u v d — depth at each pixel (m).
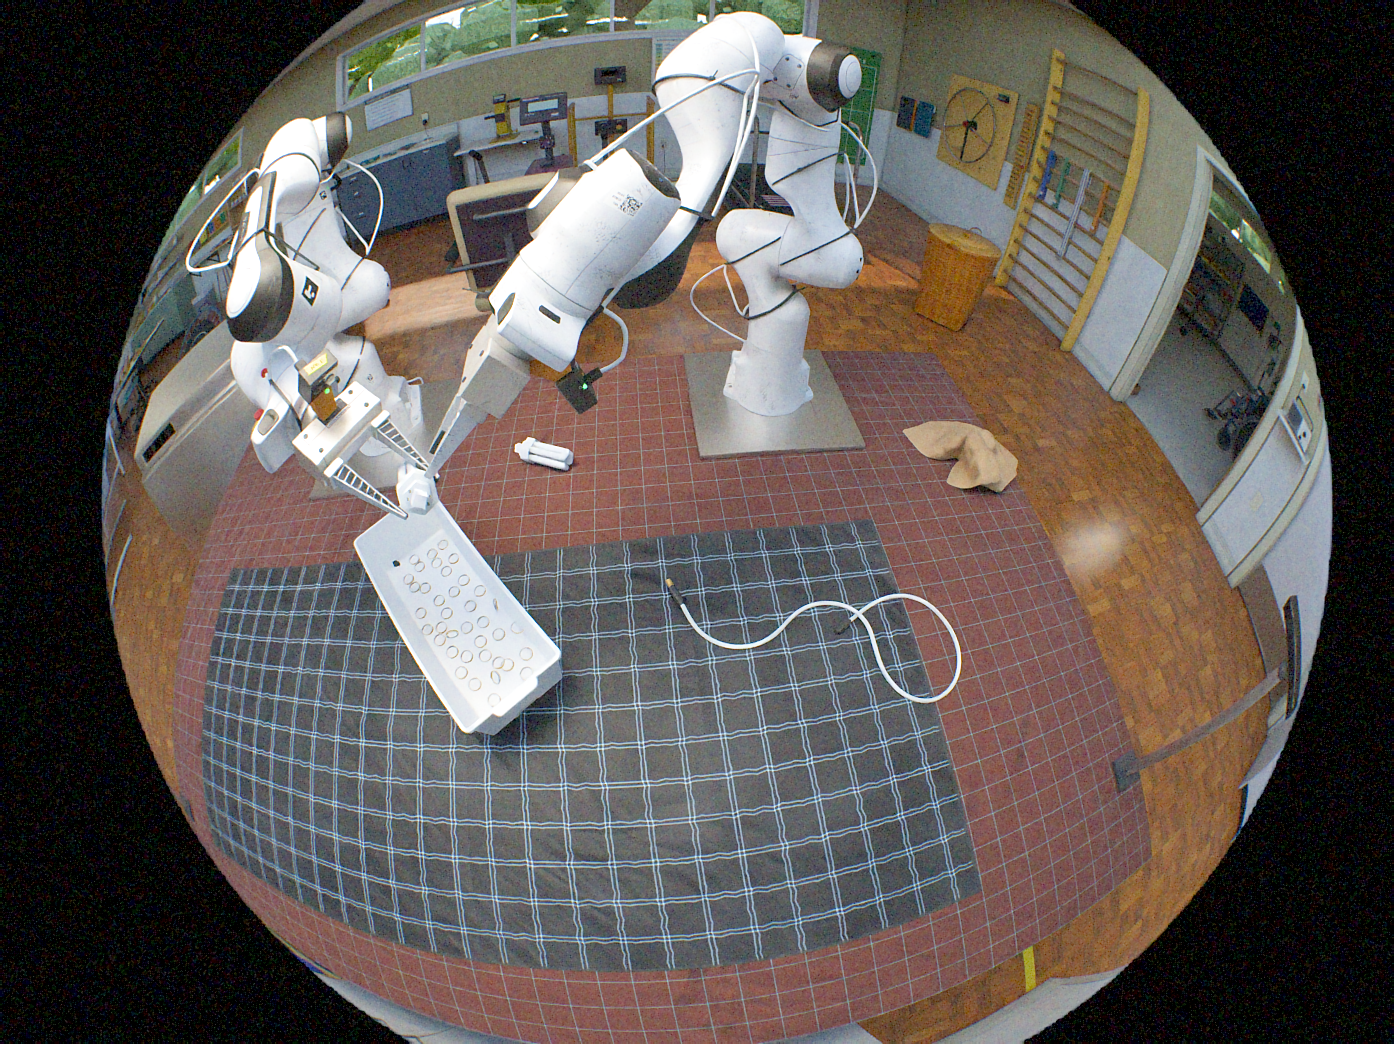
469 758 0.574
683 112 0.425
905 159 4.297
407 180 3.468
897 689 0.665
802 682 0.676
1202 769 1.096
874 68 3.666
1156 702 1.344
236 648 0.598
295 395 0.391
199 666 0.548
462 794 0.540
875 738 0.625
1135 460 2.221
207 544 0.725
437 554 0.768
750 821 0.553
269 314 0.320
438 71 2.926
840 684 0.675
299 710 0.563
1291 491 1.134
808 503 0.877
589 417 0.991
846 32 3.351
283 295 0.327
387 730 0.573
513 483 0.877
